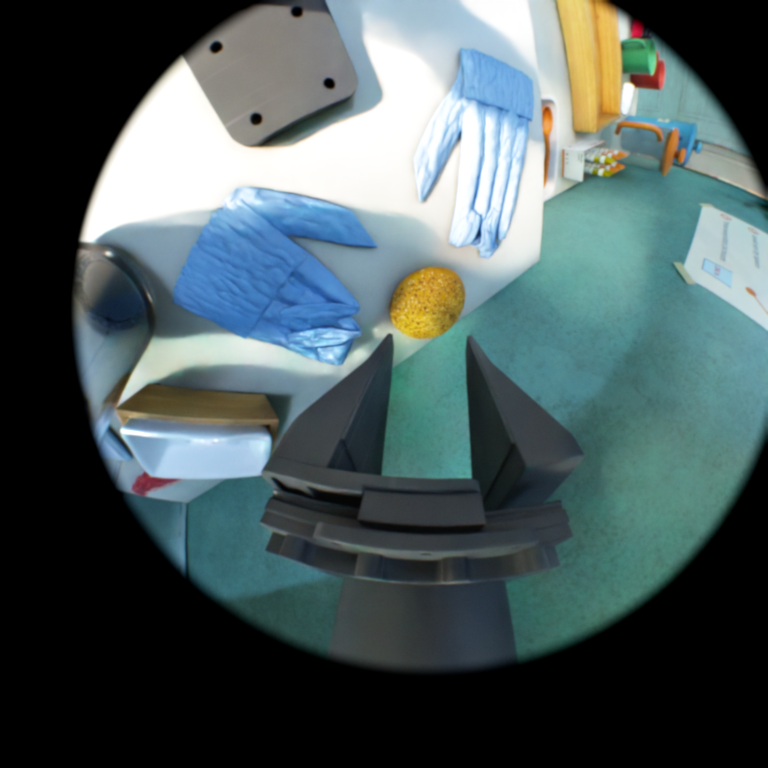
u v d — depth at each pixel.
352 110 0.084
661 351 0.147
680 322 0.152
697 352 0.128
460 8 0.061
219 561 0.109
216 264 0.083
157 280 0.069
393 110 0.093
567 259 0.263
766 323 0.091
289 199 0.093
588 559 0.078
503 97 0.107
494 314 0.244
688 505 0.066
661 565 0.050
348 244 0.127
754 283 0.119
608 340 0.177
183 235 0.070
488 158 0.132
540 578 0.080
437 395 0.202
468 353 0.110
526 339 0.211
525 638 0.052
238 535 0.134
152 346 0.080
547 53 0.174
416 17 0.060
